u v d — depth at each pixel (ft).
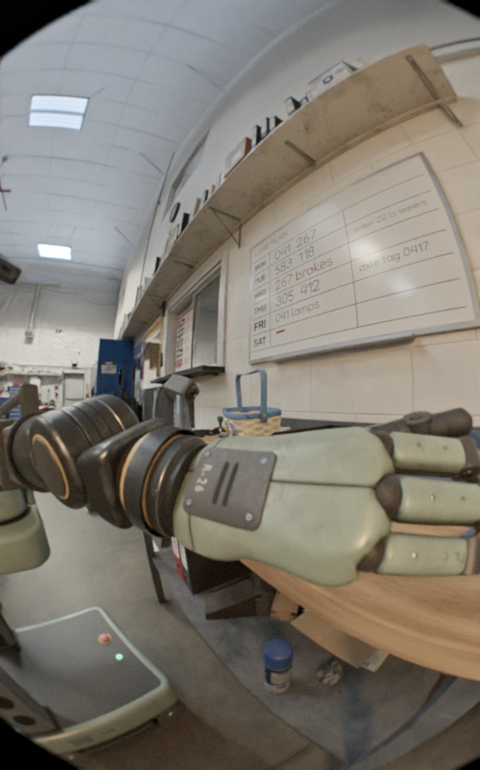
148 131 11.183
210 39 3.863
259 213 4.198
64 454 0.349
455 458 0.267
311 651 1.465
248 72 5.642
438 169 1.640
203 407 5.662
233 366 4.659
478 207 1.432
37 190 12.192
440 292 1.851
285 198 3.609
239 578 2.704
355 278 2.581
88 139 9.879
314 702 0.856
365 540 0.212
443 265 1.795
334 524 0.234
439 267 1.829
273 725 0.910
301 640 1.625
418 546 0.209
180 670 1.633
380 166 2.192
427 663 0.231
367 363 2.550
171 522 0.336
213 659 1.920
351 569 0.209
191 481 0.344
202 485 0.332
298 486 0.281
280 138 2.491
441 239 1.768
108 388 12.905
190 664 1.770
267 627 1.831
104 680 0.815
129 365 13.800
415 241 1.984
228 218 4.492
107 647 1.250
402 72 0.980
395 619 0.339
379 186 2.204
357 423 2.521
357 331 2.582
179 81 6.954
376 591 0.447
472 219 1.516
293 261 3.371
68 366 27.530
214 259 5.471
